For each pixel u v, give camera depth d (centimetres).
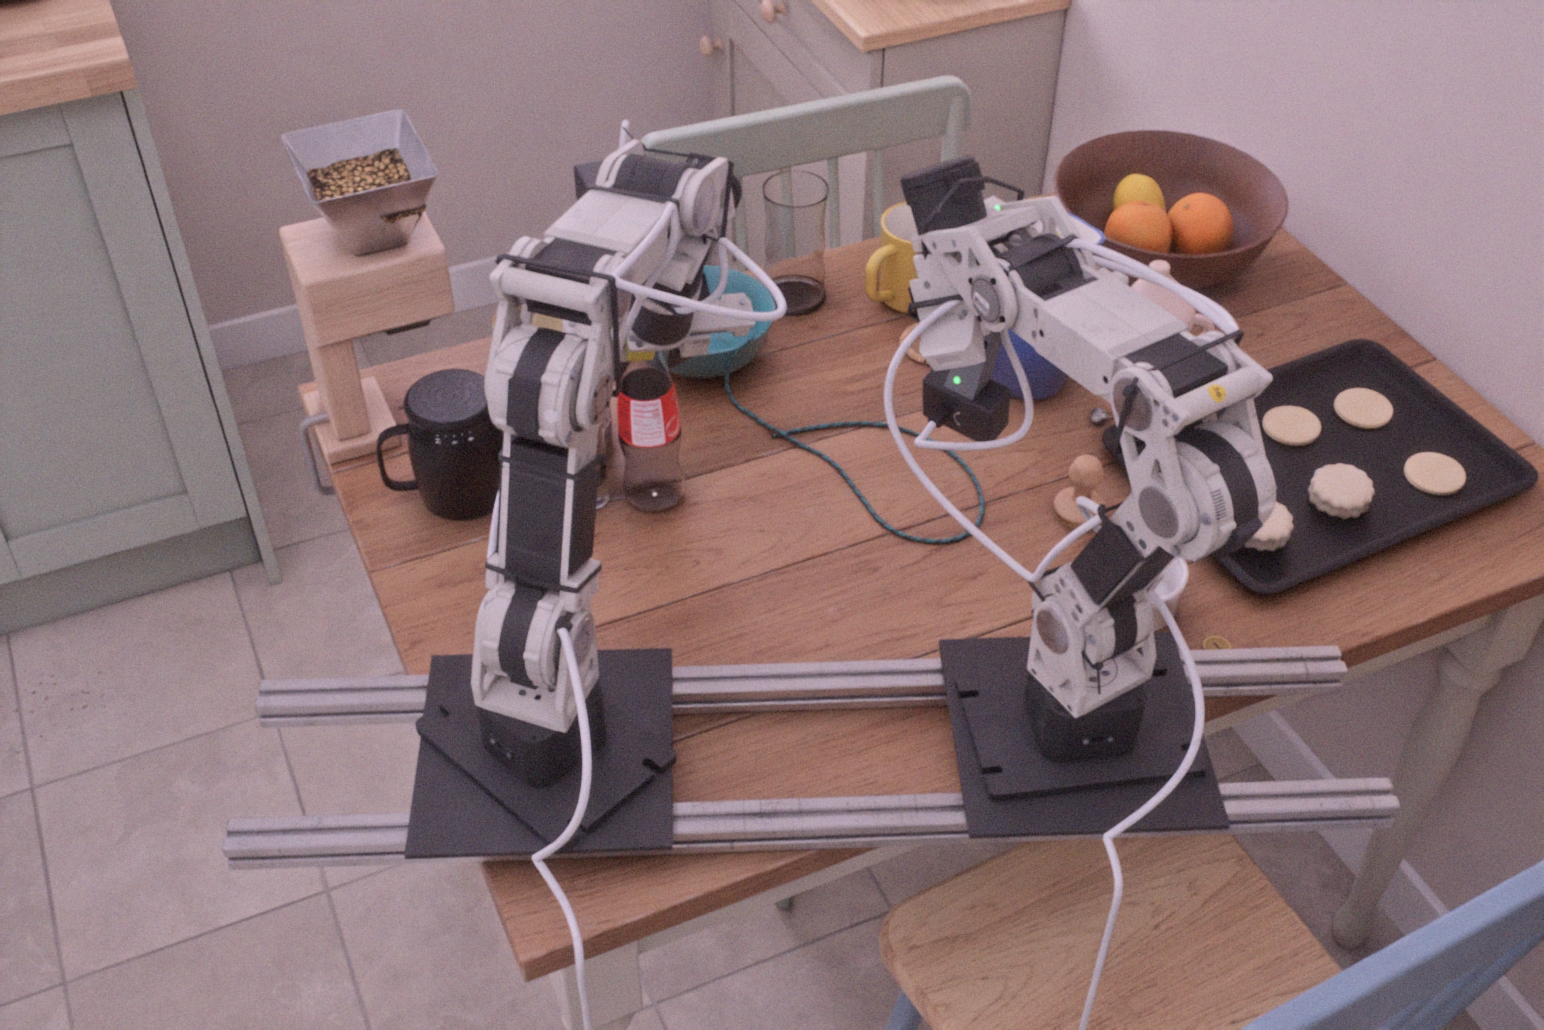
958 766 132.7
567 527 119.0
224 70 260.0
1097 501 157.8
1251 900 164.4
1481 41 160.9
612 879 128.7
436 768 131.7
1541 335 164.6
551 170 297.2
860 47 214.9
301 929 212.6
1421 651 164.4
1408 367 172.8
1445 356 178.0
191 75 258.3
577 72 286.6
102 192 203.6
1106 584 117.9
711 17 290.7
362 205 144.9
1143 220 180.8
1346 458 165.0
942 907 163.5
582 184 140.2
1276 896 164.8
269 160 273.1
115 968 208.2
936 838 130.5
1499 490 159.3
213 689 241.2
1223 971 158.7
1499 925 111.6
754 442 165.9
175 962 208.9
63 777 229.6
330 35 263.6
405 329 158.2
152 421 228.8
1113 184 193.6
